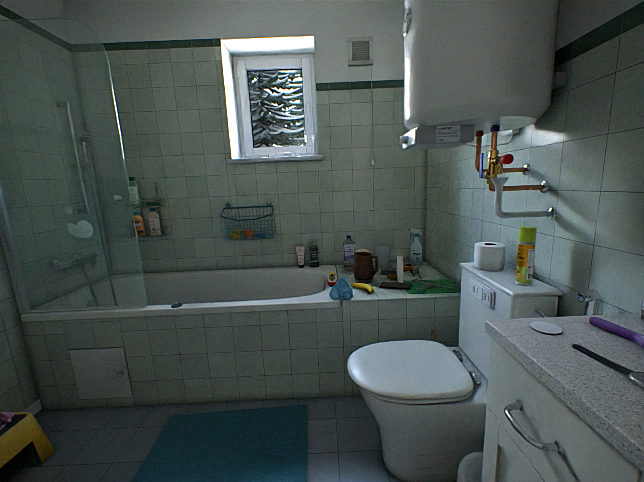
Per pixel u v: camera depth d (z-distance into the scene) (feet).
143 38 6.597
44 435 4.551
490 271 3.910
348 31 6.625
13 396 5.069
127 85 6.746
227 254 7.498
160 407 5.490
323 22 6.585
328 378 5.513
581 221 2.934
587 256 2.884
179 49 6.624
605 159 2.659
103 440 4.808
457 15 2.695
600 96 2.680
